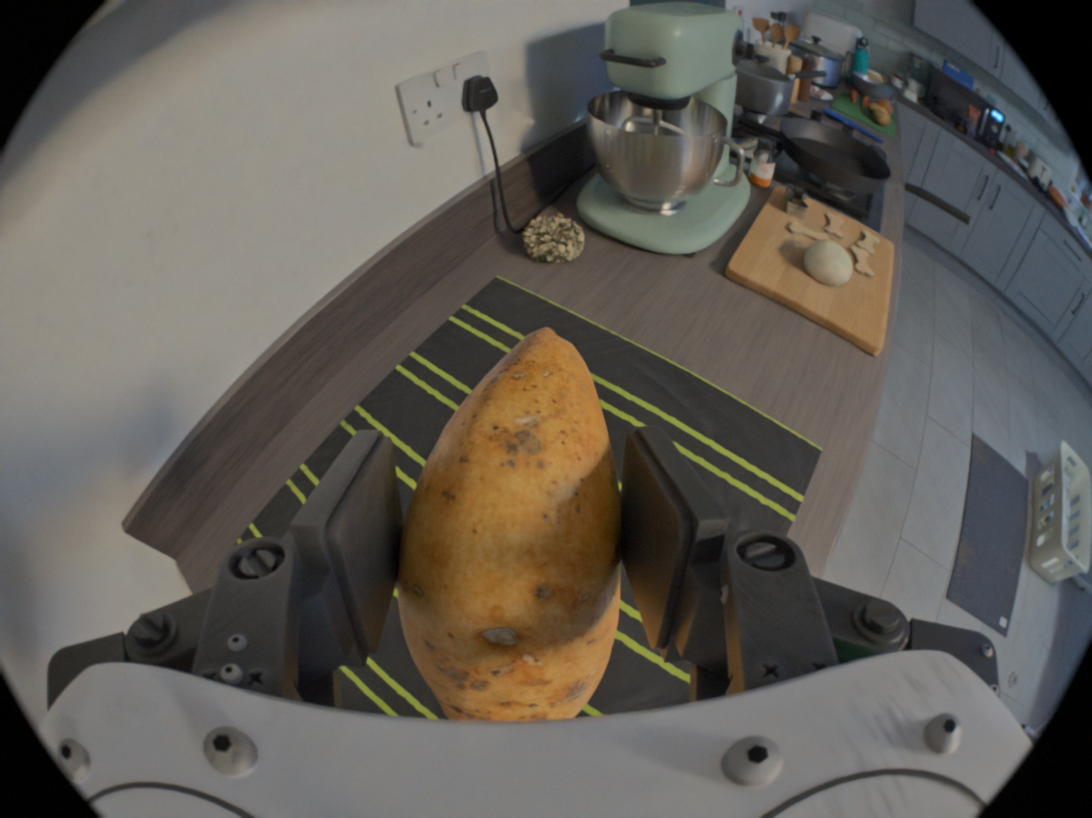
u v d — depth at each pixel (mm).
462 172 578
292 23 265
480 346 565
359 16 314
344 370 567
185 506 427
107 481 330
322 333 510
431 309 610
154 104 209
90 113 155
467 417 90
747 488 439
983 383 1461
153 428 371
